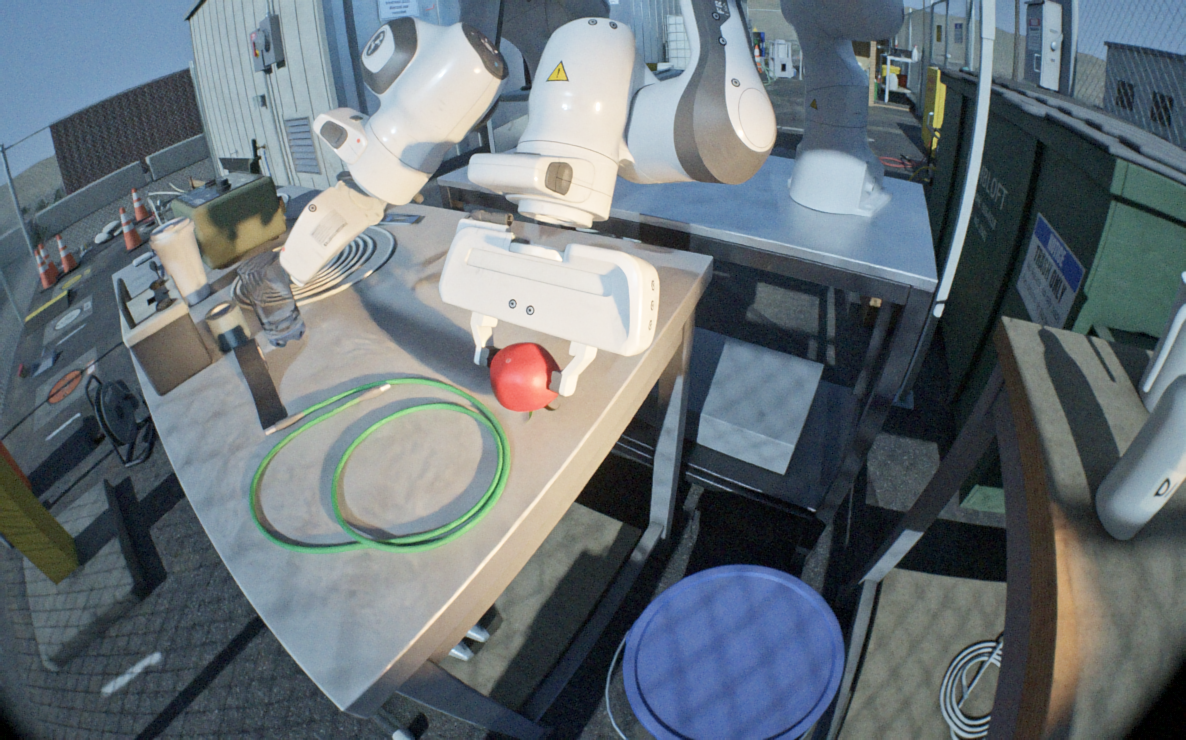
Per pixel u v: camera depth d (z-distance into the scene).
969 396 0.936
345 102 2.941
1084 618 0.094
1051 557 0.159
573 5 0.829
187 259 0.597
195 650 0.572
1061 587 0.130
